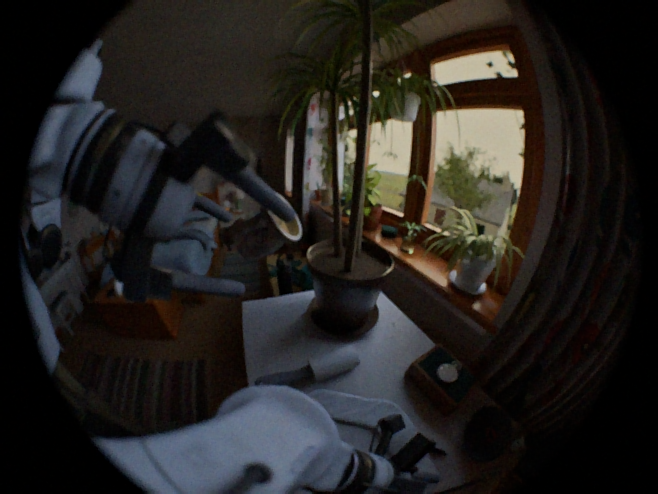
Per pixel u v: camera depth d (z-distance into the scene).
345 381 0.306
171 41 0.322
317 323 0.449
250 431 0.055
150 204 0.069
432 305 0.524
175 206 0.086
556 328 0.107
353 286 0.340
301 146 1.414
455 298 0.429
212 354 1.091
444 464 0.091
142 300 0.072
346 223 1.032
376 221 0.937
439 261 0.637
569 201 0.114
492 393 0.196
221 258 2.582
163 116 1.498
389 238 0.843
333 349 0.387
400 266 0.707
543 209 0.192
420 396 0.253
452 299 0.438
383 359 0.357
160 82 0.717
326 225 1.352
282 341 0.397
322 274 0.355
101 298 0.639
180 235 1.746
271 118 2.850
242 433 0.051
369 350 0.384
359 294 0.361
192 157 0.078
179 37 0.331
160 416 0.403
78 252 0.767
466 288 0.435
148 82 0.602
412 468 0.064
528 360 0.146
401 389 0.277
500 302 0.379
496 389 0.192
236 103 1.925
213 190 2.925
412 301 0.614
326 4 0.218
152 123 1.541
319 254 0.474
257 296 1.880
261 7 0.357
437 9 0.177
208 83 1.142
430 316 0.531
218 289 0.148
